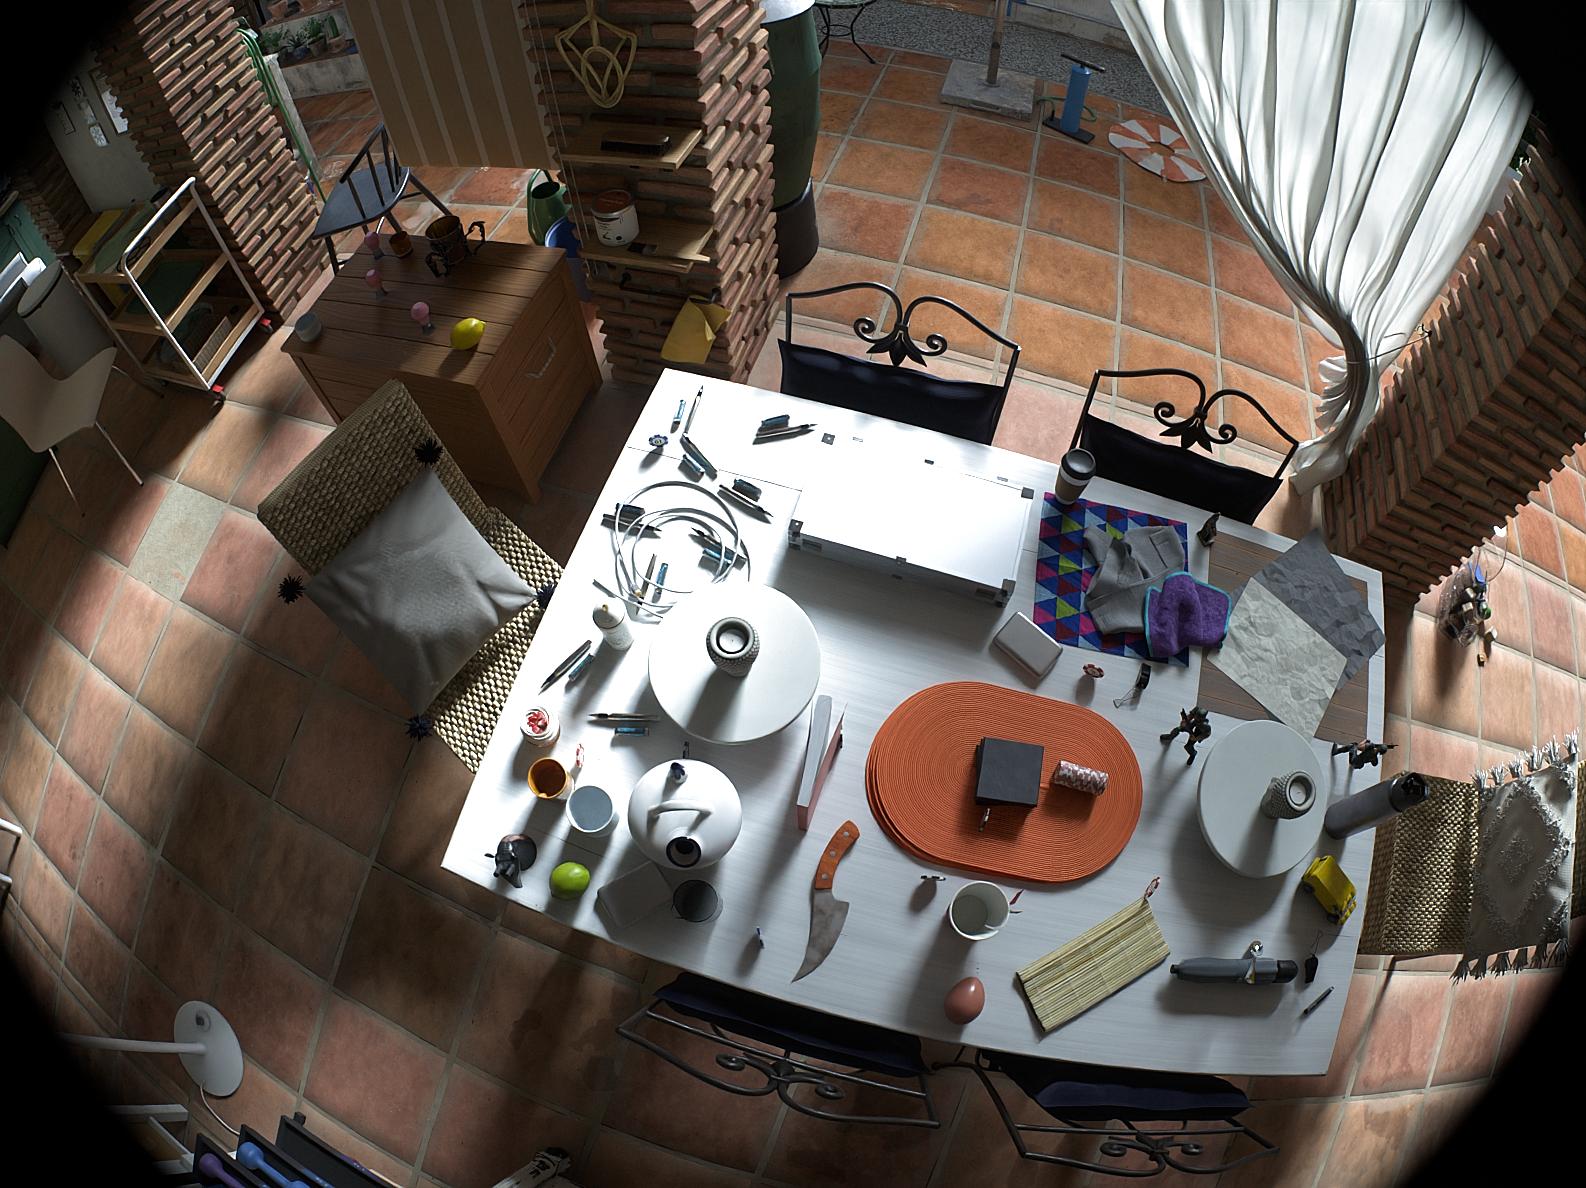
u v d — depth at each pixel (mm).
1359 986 1617
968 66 3529
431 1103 1579
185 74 1759
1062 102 3493
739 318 2311
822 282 2809
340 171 3434
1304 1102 1471
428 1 1612
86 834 1840
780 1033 1086
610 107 1584
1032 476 1501
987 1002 1075
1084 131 3319
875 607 1385
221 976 1683
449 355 1910
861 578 1410
